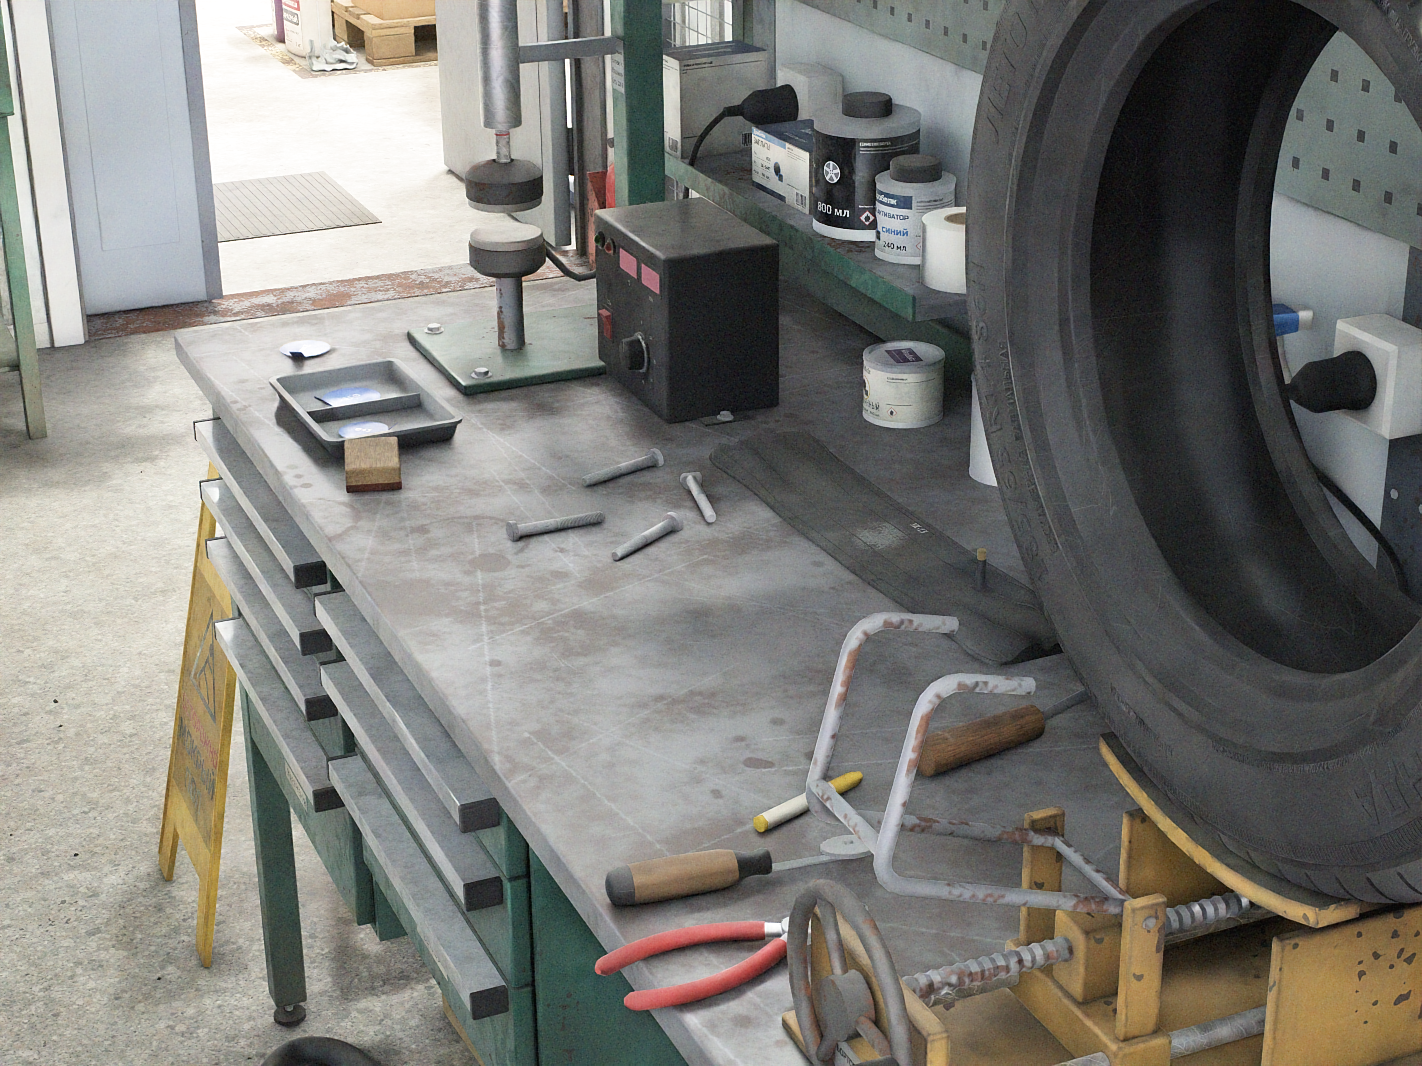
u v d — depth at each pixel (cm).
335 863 248.5
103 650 395.6
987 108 142.5
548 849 164.9
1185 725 133.9
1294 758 124.5
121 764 359.7
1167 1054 133.4
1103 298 154.7
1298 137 189.4
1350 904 128.4
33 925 319.2
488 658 190.3
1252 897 133.2
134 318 555.5
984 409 149.2
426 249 605.7
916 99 249.7
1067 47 134.0
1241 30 147.0
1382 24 108.7
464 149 657.5
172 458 474.9
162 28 538.8
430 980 306.3
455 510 218.3
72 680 385.6
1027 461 145.3
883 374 234.7
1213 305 154.8
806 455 226.5
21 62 513.4
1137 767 143.8
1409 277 182.0
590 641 192.9
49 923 319.6
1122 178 152.9
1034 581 147.0
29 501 455.1
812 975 138.0
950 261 223.6
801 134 254.5
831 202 240.6
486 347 256.4
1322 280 192.1
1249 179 144.8
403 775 205.1
